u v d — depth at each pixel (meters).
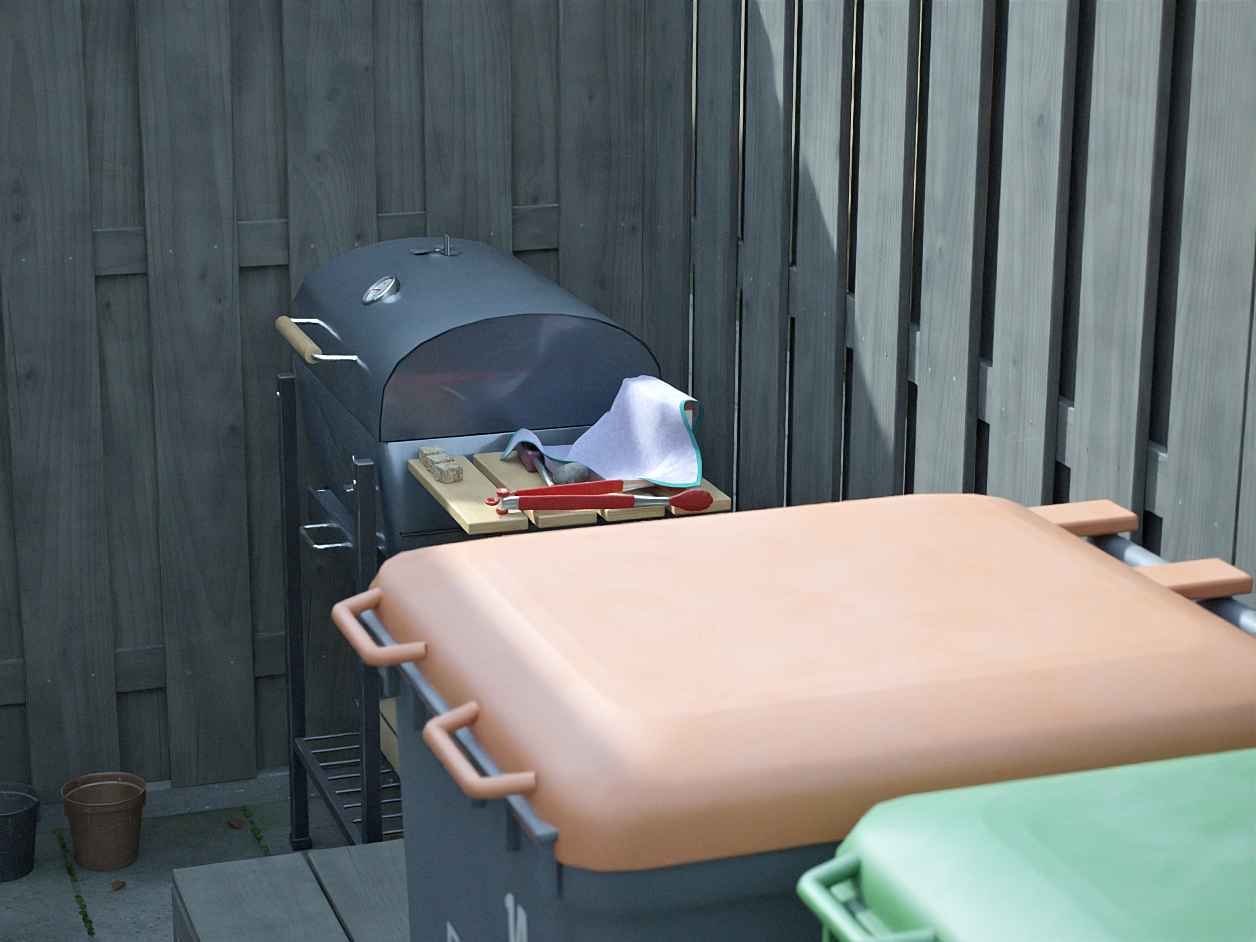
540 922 1.918
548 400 3.474
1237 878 1.601
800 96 3.671
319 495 3.823
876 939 1.606
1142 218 2.737
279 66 3.996
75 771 4.153
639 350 3.498
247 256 4.039
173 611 4.136
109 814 3.978
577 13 4.094
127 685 4.160
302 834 4.091
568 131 4.141
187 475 4.084
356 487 3.438
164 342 4.016
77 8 3.839
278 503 4.182
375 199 4.066
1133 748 1.928
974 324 3.147
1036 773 1.902
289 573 3.968
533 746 1.871
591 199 4.184
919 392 3.298
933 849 1.676
